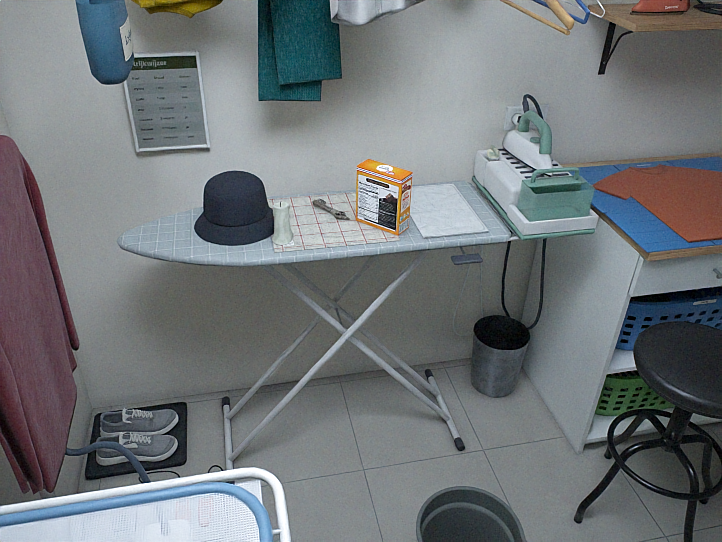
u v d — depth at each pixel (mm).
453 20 1944
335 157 2108
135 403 2492
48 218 2011
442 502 1895
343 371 2642
